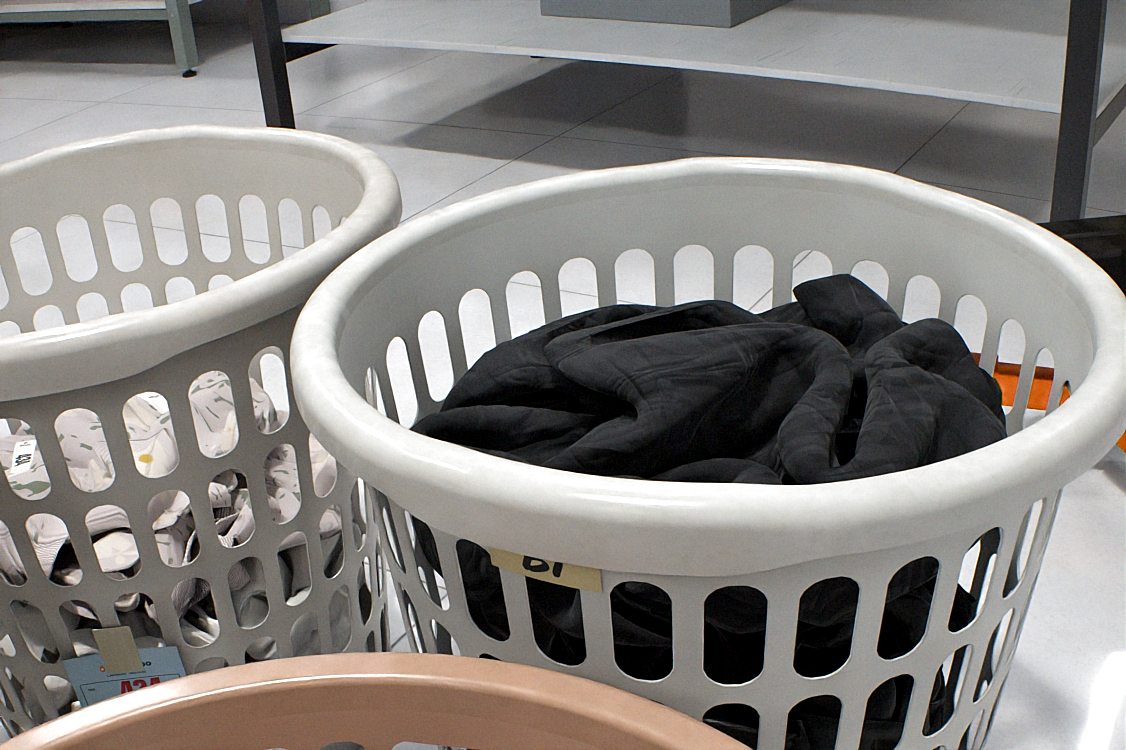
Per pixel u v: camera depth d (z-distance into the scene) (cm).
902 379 62.8
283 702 48.9
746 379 64.6
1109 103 150.9
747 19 193.4
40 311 177.9
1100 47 138.2
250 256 187.4
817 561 49.5
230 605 80.3
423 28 206.4
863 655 53.3
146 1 291.1
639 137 221.2
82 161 96.9
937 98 232.3
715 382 62.9
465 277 76.6
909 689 61.8
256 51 213.6
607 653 54.1
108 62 325.6
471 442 68.7
